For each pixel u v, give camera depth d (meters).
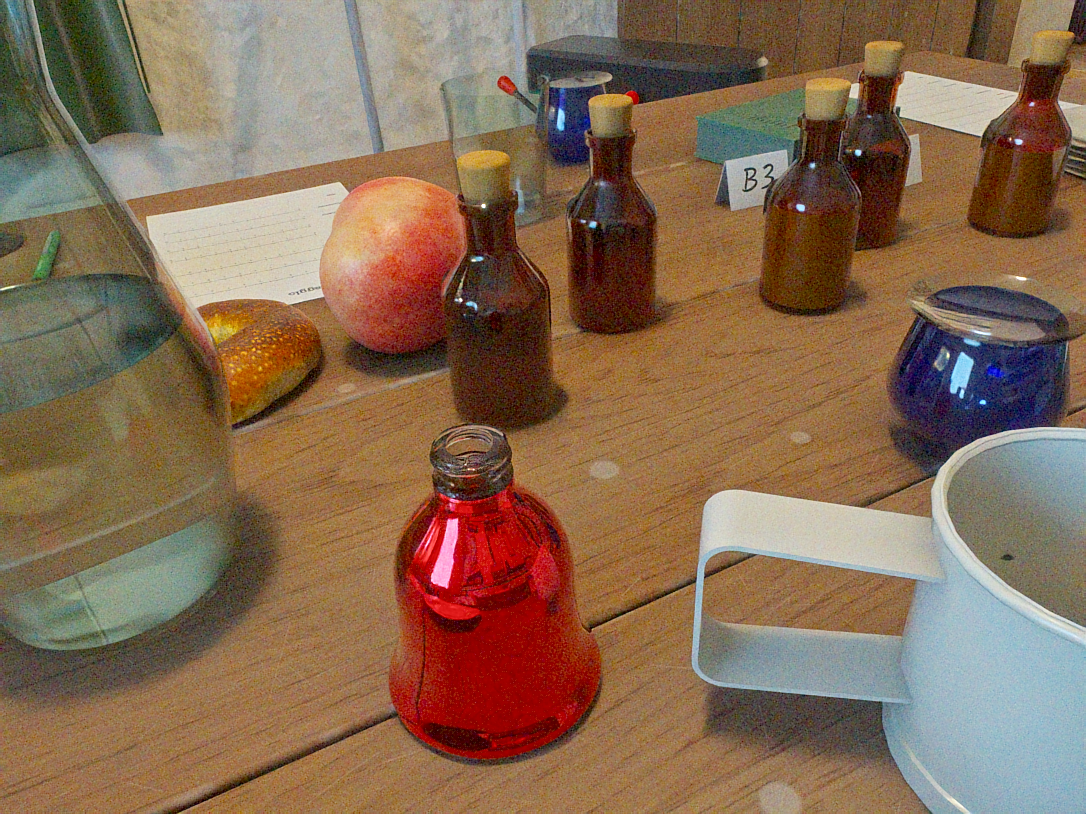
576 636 0.248
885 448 0.357
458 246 0.414
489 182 0.335
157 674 0.274
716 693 0.258
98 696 0.268
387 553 0.318
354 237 0.401
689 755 0.241
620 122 0.408
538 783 0.236
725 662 0.241
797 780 0.233
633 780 0.235
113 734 0.256
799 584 0.294
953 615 0.199
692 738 0.245
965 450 0.221
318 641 0.283
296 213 0.637
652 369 0.421
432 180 0.690
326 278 0.410
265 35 1.742
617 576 0.302
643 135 0.770
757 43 2.138
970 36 2.521
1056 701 0.181
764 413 0.384
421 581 0.224
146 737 0.254
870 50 0.486
